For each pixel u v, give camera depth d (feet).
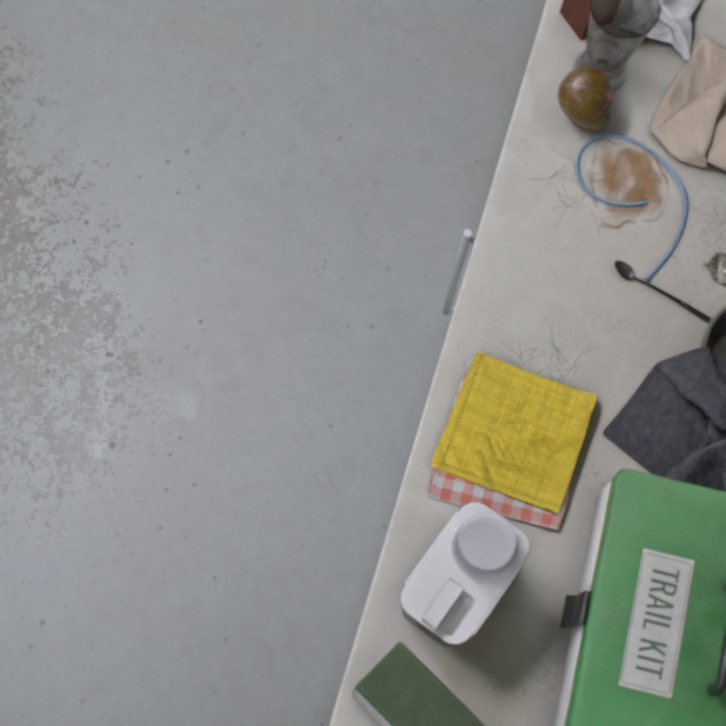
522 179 6.075
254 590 8.410
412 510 5.591
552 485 5.591
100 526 8.503
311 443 8.714
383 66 9.583
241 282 9.042
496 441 5.647
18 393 8.754
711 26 6.353
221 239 9.133
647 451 5.685
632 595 5.085
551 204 6.042
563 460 5.625
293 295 9.025
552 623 5.466
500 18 9.735
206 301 8.992
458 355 5.807
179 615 8.348
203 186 9.250
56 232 9.110
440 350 8.938
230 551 8.481
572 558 5.550
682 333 5.871
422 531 5.565
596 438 5.712
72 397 8.757
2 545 8.446
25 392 8.758
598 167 6.106
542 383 5.736
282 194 9.251
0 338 8.866
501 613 5.471
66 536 8.477
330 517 8.568
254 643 8.310
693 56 6.265
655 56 6.293
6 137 9.317
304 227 9.180
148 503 8.558
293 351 8.903
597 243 5.990
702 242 6.008
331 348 8.918
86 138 9.334
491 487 5.586
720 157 6.050
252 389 8.813
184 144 9.344
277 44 9.611
